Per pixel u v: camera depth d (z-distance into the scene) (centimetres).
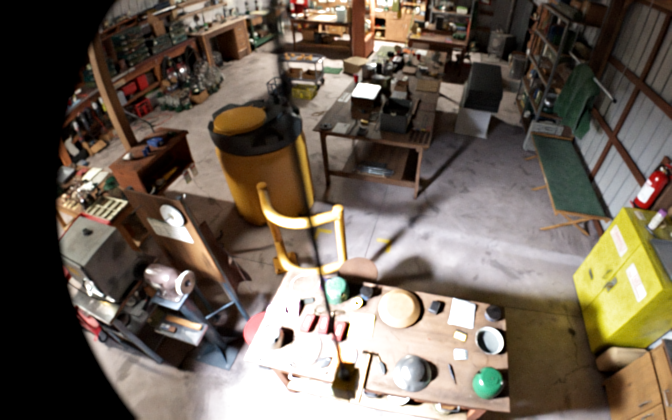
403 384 160.0
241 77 680.1
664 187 246.2
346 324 183.8
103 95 197.8
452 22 942.2
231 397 218.1
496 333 184.9
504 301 304.9
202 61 658.0
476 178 455.7
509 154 513.5
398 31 934.6
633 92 341.8
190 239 179.8
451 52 801.2
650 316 215.8
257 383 229.0
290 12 987.5
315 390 205.3
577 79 367.2
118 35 436.5
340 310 191.0
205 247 183.8
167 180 250.4
